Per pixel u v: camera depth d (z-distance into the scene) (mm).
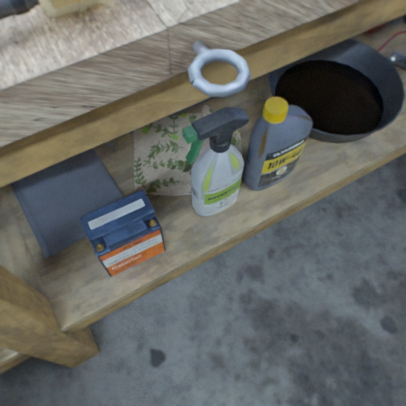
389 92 896
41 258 726
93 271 717
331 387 916
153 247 692
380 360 945
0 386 905
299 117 652
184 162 826
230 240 759
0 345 572
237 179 691
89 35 226
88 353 880
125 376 919
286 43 369
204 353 946
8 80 209
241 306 999
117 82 244
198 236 752
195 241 747
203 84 232
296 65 958
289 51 381
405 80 950
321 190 808
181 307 996
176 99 352
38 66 214
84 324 736
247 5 250
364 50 925
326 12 296
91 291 700
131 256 677
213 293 1014
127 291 701
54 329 639
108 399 897
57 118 242
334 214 1125
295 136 665
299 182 812
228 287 1022
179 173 814
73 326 687
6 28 228
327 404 899
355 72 950
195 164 651
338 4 296
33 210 768
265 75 950
